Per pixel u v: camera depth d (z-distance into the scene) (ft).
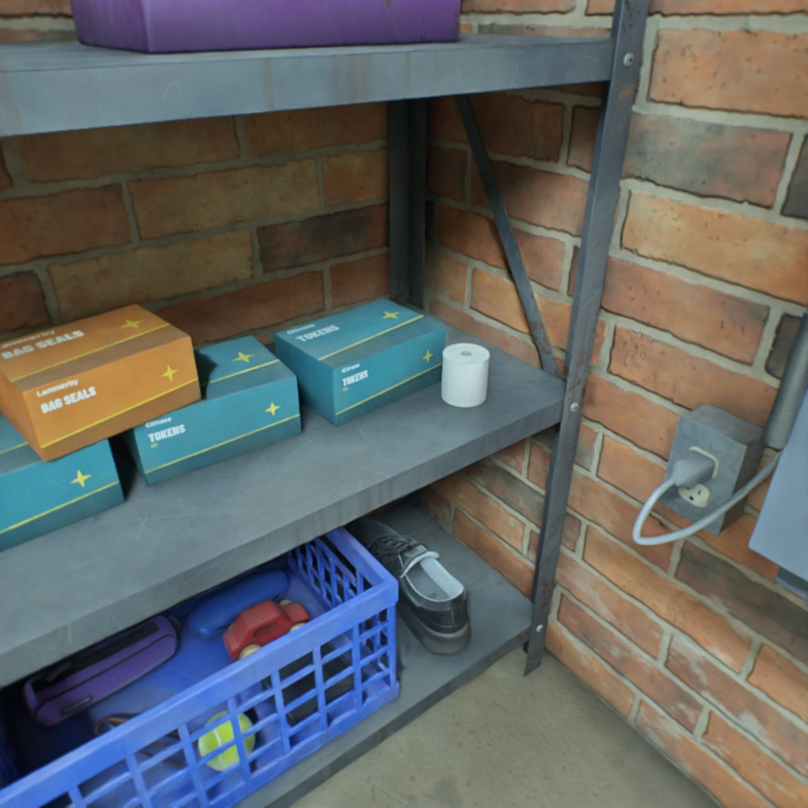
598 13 2.230
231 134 2.606
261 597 3.274
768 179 1.959
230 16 1.532
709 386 2.328
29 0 2.062
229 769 2.448
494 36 2.297
